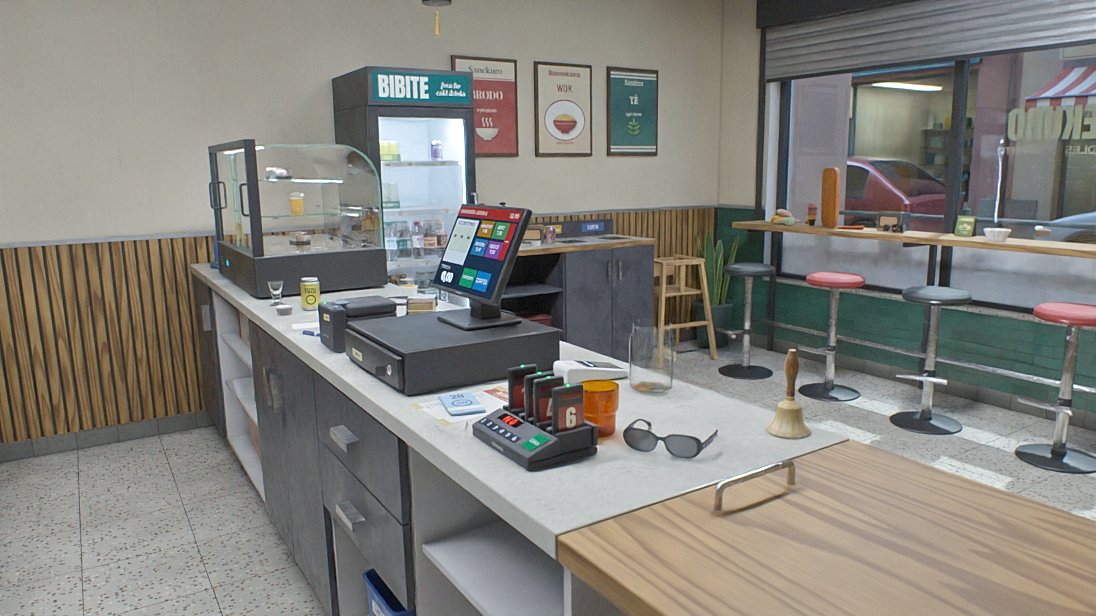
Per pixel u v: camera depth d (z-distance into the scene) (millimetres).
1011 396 4374
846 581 898
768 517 1067
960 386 4631
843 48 5017
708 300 5574
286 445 2475
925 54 4544
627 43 5491
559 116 5239
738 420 1476
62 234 3775
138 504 3291
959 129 4579
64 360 3857
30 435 3831
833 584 892
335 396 1898
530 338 1812
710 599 866
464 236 1992
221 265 3553
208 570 2740
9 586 2626
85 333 3892
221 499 3339
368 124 3929
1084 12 3794
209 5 3981
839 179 4909
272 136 4259
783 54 5435
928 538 996
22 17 3547
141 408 4102
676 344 6061
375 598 1974
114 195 3876
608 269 5018
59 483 3518
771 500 1121
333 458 1984
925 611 832
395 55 4573
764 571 924
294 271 2968
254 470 3364
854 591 876
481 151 4955
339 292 3082
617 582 913
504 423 1370
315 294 2676
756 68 5719
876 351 5112
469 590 1413
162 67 3906
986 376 4488
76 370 3894
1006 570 912
